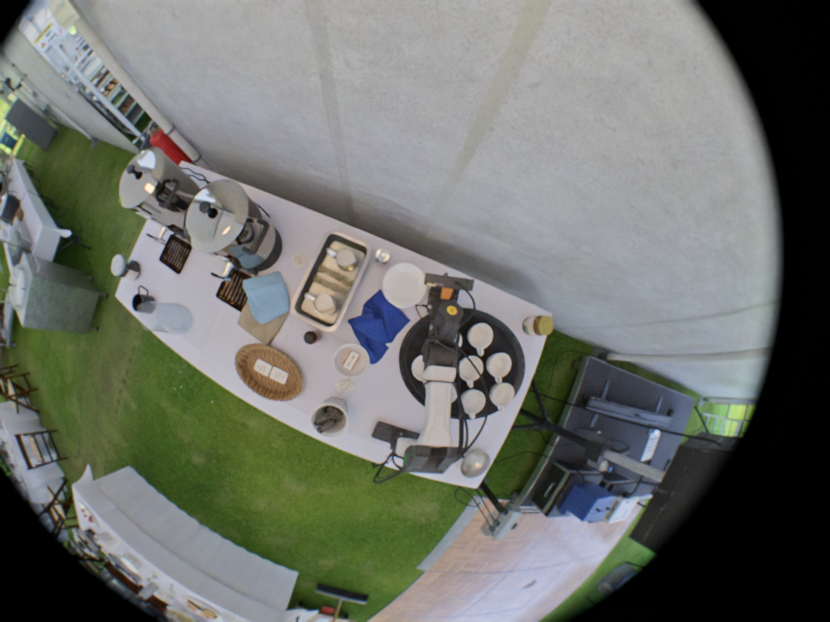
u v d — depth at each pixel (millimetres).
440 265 964
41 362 1522
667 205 313
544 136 392
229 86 633
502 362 848
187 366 1596
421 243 1220
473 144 515
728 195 158
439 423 472
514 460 1372
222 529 1227
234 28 408
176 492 1303
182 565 660
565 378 1502
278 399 814
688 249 333
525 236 747
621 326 947
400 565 1144
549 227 641
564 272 819
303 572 1117
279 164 1050
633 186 347
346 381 869
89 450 1308
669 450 963
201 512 1264
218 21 392
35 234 1094
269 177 1252
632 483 774
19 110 1368
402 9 294
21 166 1626
